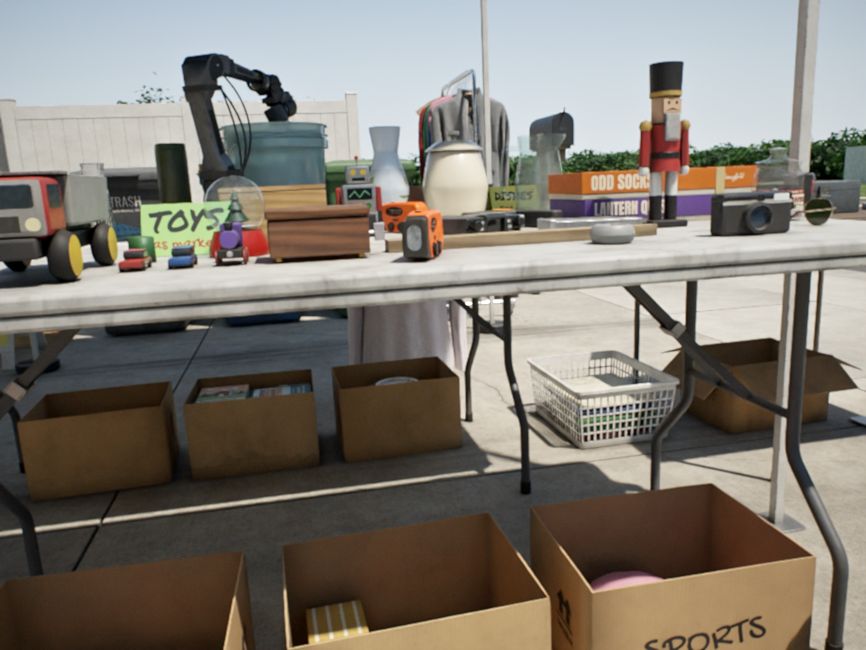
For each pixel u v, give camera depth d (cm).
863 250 96.0
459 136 418.5
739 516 127.6
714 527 136.2
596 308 450.3
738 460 204.1
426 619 128.9
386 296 83.3
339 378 238.1
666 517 135.5
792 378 122.4
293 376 234.9
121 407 225.1
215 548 166.4
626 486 190.2
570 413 220.7
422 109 452.8
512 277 85.9
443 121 414.7
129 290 76.8
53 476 196.5
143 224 115.2
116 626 116.4
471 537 127.9
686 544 137.7
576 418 221.8
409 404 215.9
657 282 90.8
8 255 79.1
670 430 230.4
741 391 135.6
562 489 190.1
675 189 131.3
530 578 107.7
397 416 215.7
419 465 210.5
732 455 207.9
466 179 167.4
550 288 87.6
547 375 232.2
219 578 117.9
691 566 139.0
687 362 155.7
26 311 74.8
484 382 294.8
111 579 114.6
